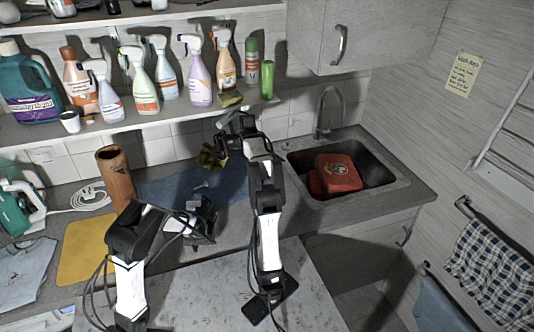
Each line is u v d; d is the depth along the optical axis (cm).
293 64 145.9
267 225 83.1
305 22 116.3
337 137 171.7
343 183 143.3
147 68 126.3
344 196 136.2
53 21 87.9
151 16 91.8
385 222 144.5
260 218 82.1
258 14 127.0
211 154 119.0
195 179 146.2
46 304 100.5
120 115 111.6
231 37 128.0
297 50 127.7
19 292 101.9
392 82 149.9
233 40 130.3
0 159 129.5
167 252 115.3
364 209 130.4
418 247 155.5
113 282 106.1
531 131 96.8
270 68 115.7
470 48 109.7
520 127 99.5
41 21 88.0
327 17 101.7
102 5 100.1
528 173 100.0
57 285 105.5
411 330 174.7
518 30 94.8
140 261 72.8
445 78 121.6
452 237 133.9
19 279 106.2
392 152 160.1
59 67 116.1
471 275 119.2
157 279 103.6
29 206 134.4
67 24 86.6
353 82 162.5
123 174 115.3
